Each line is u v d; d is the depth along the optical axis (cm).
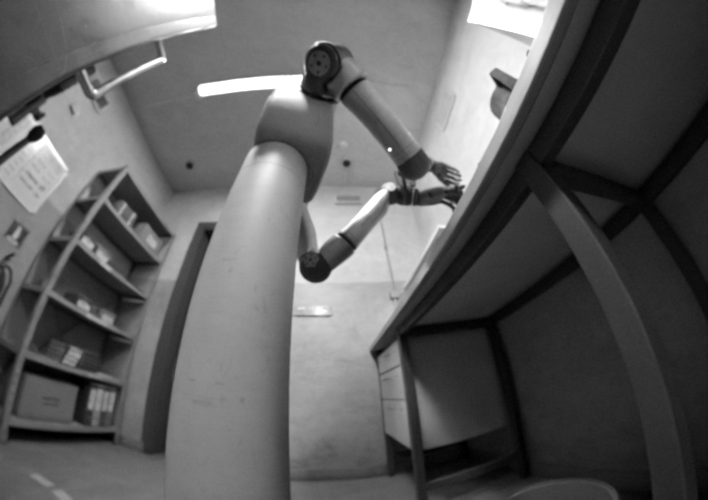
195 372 18.4
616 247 47.3
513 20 32.2
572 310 63.9
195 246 196.2
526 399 79.0
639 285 38.6
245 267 26.7
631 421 30.5
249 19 116.7
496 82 37.0
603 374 45.8
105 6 14.1
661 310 30.6
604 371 45.8
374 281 192.5
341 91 47.6
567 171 29.8
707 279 18.2
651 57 12.5
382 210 66.6
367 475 104.8
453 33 126.5
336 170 244.1
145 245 153.3
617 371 41.0
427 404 86.8
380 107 49.7
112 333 129.6
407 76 165.1
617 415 36.0
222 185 243.3
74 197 101.4
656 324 31.5
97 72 94.7
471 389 90.8
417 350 102.1
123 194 145.3
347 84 46.0
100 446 67.6
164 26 29.4
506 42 81.2
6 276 47.5
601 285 18.2
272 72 154.3
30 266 64.9
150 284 166.1
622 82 17.6
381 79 167.3
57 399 54.5
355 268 198.6
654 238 34.2
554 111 23.2
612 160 30.1
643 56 13.0
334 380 142.8
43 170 71.0
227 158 215.7
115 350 125.2
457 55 128.5
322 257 60.0
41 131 18.9
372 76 164.9
